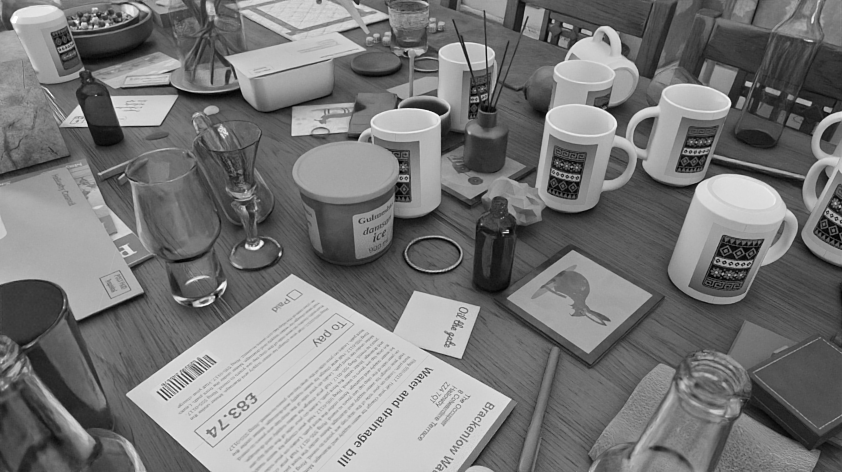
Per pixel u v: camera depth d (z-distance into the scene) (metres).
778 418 0.508
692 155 0.780
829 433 0.485
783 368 0.530
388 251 0.709
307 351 0.585
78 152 0.891
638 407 0.528
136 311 0.629
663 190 0.814
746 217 0.570
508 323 0.618
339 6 1.434
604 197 0.800
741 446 0.486
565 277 0.665
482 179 0.824
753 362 0.562
